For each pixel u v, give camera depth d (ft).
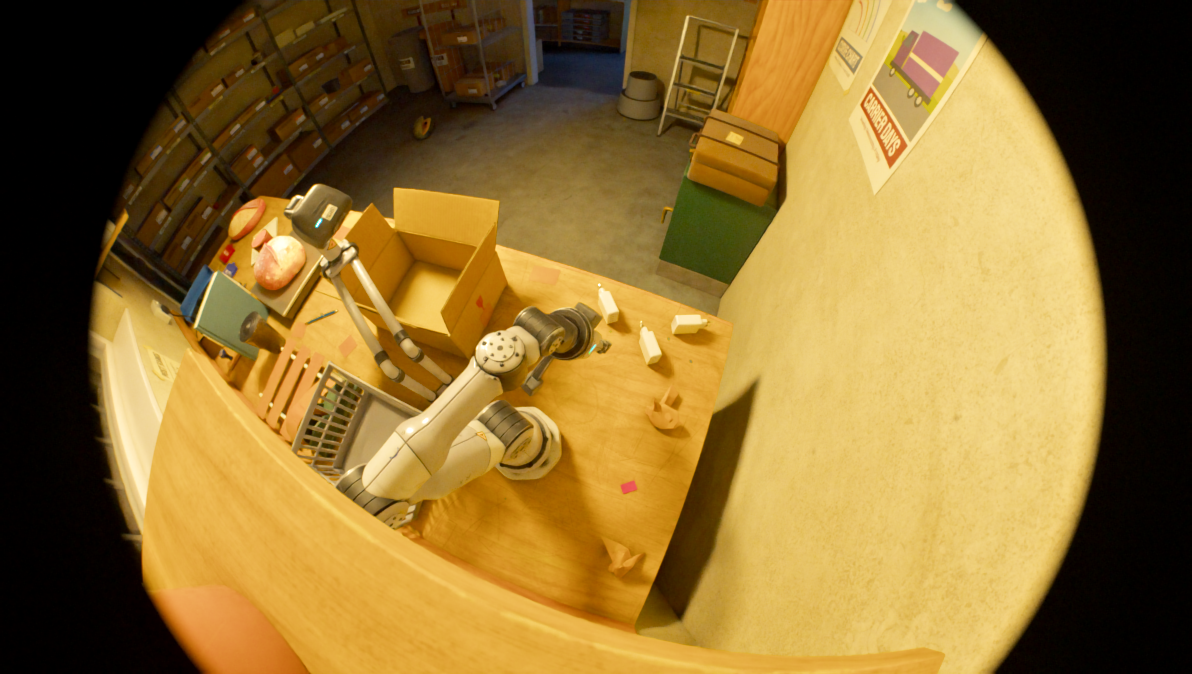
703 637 1.741
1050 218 0.321
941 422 0.812
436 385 2.328
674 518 2.056
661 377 2.405
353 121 7.986
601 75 9.552
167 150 2.259
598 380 2.383
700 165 3.641
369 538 0.263
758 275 4.057
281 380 2.230
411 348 1.446
